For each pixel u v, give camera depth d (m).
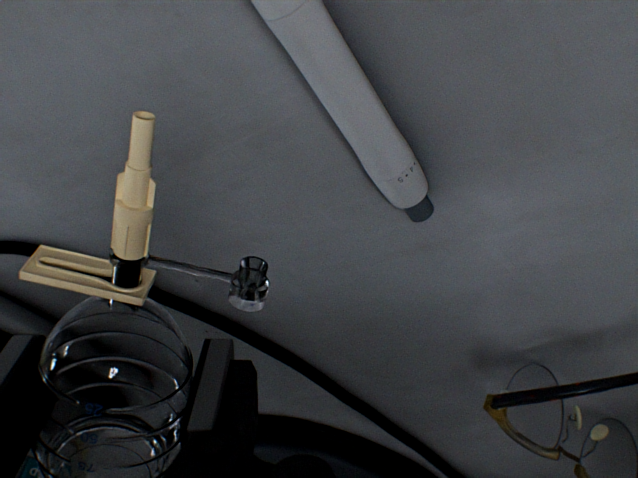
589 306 0.326
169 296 0.422
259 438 0.595
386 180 0.260
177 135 0.299
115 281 0.159
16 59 0.285
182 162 0.314
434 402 0.459
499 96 0.238
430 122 0.256
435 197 0.290
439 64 0.233
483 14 0.214
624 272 0.299
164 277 0.410
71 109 0.302
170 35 0.253
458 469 0.553
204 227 0.354
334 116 0.241
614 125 0.236
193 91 0.274
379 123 0.244
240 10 0.236
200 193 0.330
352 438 0.545
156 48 0.260
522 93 0.234
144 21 0.250
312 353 0.444
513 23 0.214
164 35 0.254
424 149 0.268
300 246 0.346
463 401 0.446
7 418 0.166
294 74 0.253
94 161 0.330
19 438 0.173
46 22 0.263
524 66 0.225
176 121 0.291
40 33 0.269
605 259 0.295
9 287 0.480
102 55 0.270
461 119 0.251
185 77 0.269
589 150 0.248
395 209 0.303
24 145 0.334
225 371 0.174
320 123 0.271
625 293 0.311
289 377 0.486
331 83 0.229
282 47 0.244
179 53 0.259
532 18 0.211
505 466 0.522
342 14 0.227
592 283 0.311
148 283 0.163
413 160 0.261
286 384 0.498
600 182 0.259
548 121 0.241
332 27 0.221
